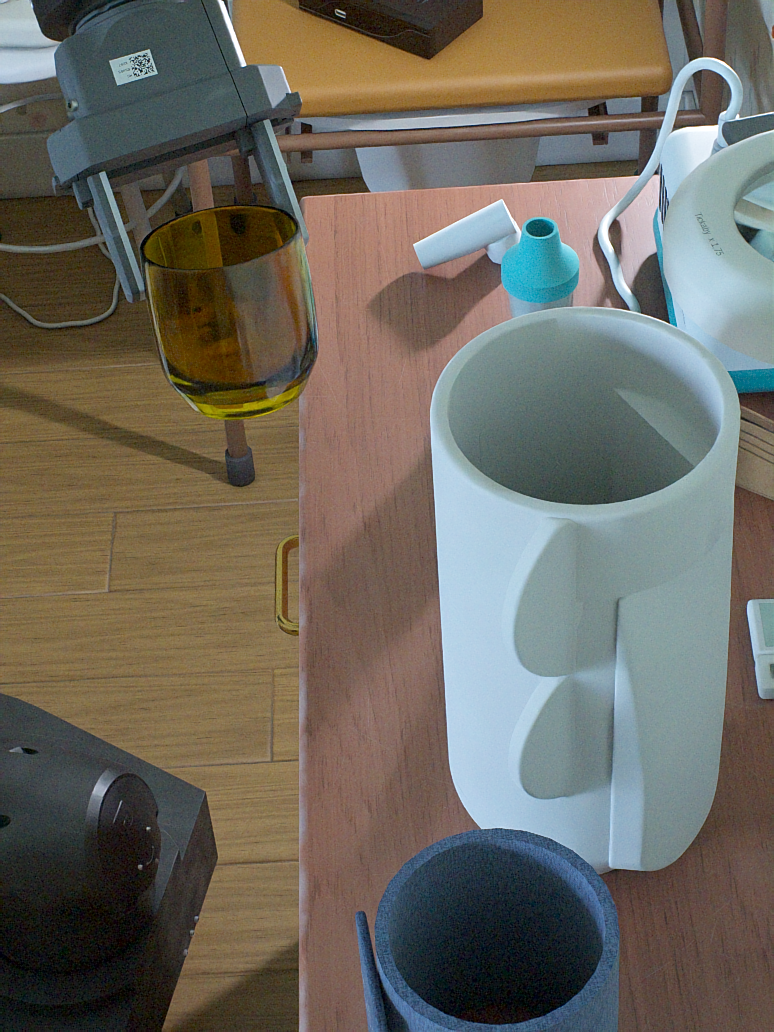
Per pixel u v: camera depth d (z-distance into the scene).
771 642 1.196
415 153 2.334
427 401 1.365
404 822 1.140
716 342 1.310
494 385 0.973
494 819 1.053
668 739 0.989
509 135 2.157
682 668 0.971
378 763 1.168
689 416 0.967
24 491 2.494
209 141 1.056
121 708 2.262
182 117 1.020
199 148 1.055
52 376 2.630
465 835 0.963
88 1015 1.814
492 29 2.164
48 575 2.400
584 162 2.864
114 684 2.285
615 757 0.985
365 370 1.388
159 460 2.518
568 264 1.335
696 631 0.969
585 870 0.946
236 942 2.054
